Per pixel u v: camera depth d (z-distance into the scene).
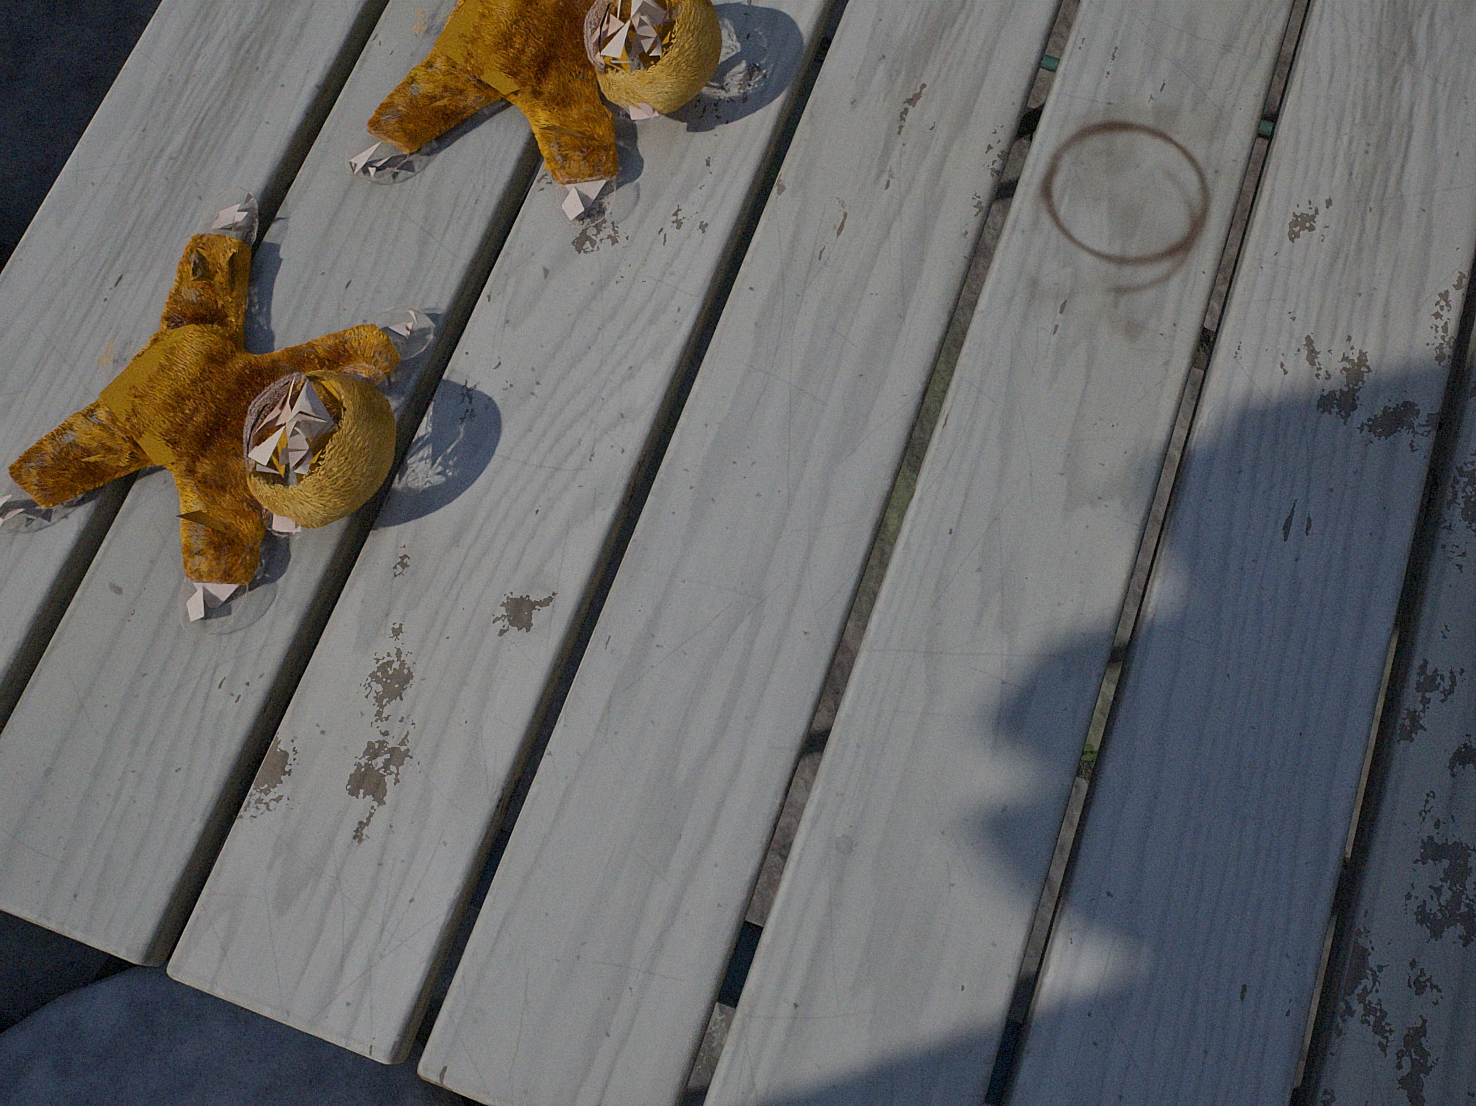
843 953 0.410
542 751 1.157
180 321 0.470
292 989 0.410
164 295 0.485
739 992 0.424
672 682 0.437
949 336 1.272
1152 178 0.492
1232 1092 0.396
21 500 0.461
